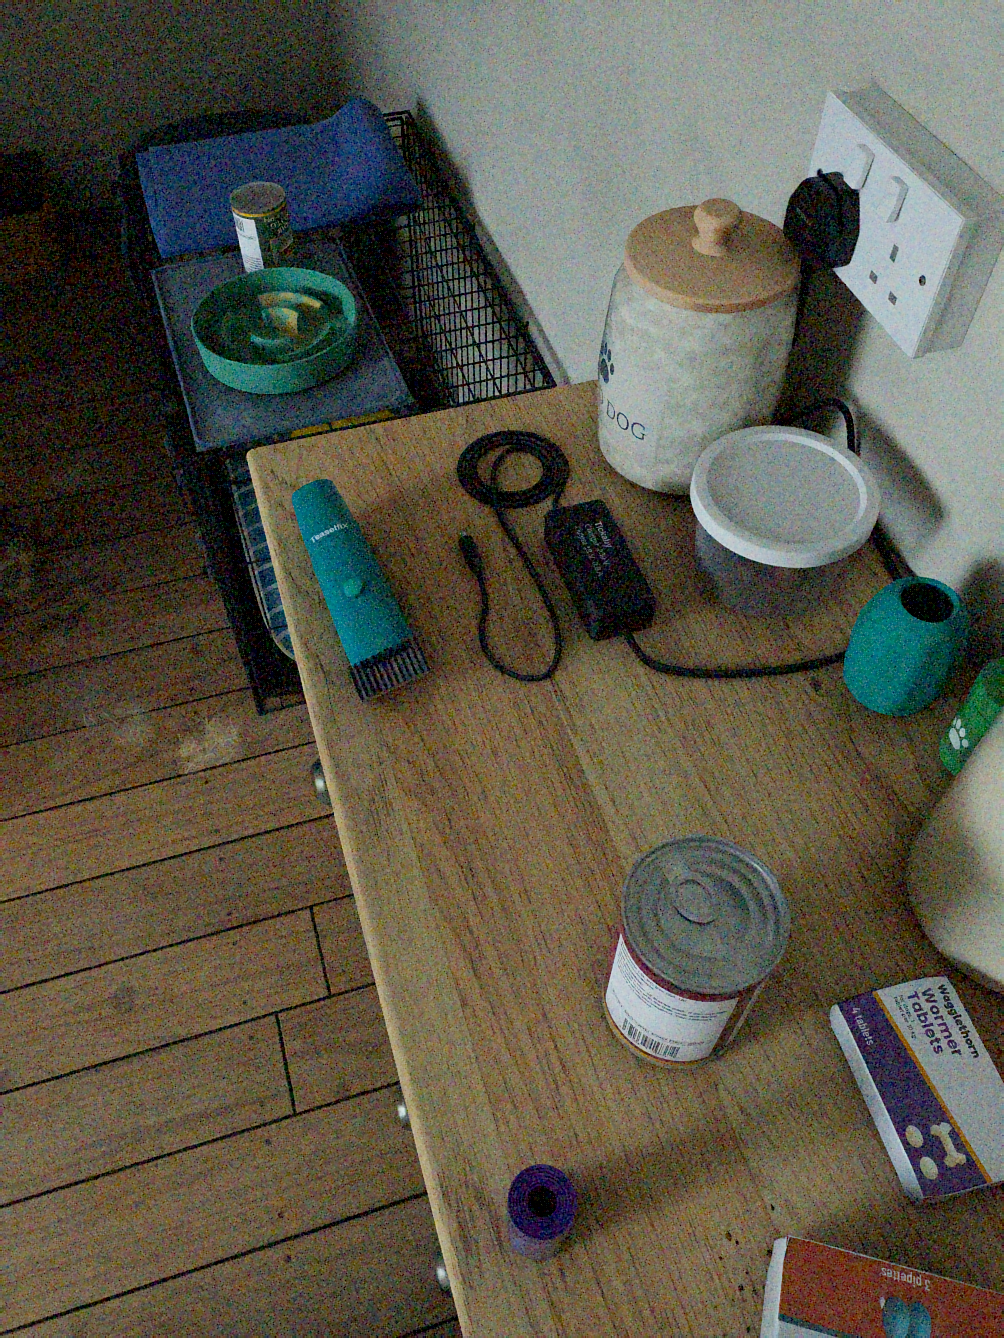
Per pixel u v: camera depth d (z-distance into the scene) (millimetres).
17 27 2245
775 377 696
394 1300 1197
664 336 662
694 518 753
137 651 1757
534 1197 458
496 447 798
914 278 590
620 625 676
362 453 794
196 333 1325
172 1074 1347
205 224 1526
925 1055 507
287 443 801
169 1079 1343
